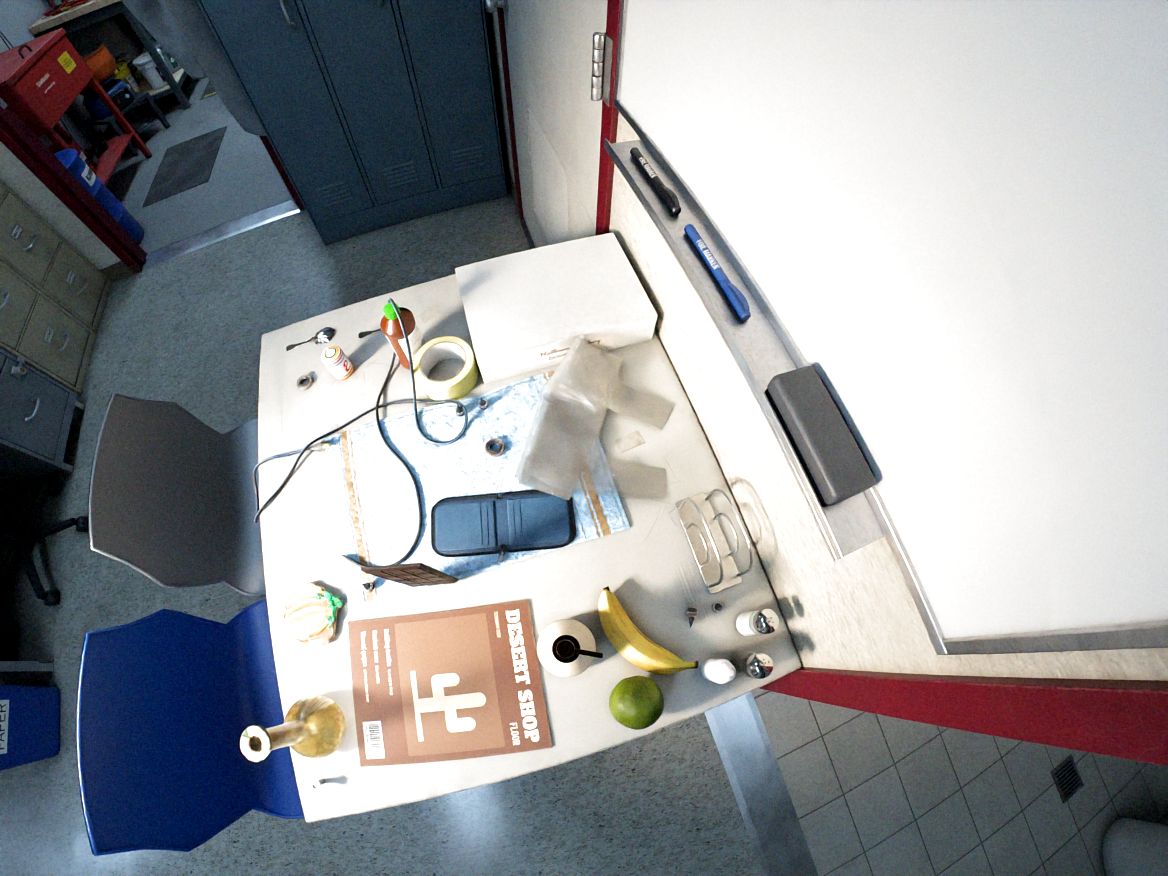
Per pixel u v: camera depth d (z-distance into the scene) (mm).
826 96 280
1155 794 990
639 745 1163
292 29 1128
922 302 269
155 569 687
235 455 997
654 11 439
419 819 1053
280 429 741
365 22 1198
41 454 1288
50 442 1338
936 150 218
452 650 603
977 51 170
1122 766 1043
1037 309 192
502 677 590
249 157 2327
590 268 809
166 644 657
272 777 714
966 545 278
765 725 1182
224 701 734
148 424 777
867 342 333
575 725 568
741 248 465
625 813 1080
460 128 1686
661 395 782
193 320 1768
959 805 1045
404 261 1894
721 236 488
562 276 799
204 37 1062
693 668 578
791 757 1140
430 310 851
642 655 575
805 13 261
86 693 491
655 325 839
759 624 551
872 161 266
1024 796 1037
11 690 929
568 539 671
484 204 2057
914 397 300
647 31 471
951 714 317
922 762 1110
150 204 2174
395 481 704
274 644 592
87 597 1238
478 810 1073
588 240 840
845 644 489
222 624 787
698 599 643
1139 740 167
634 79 551
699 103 436
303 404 763
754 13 306
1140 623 162
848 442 364
